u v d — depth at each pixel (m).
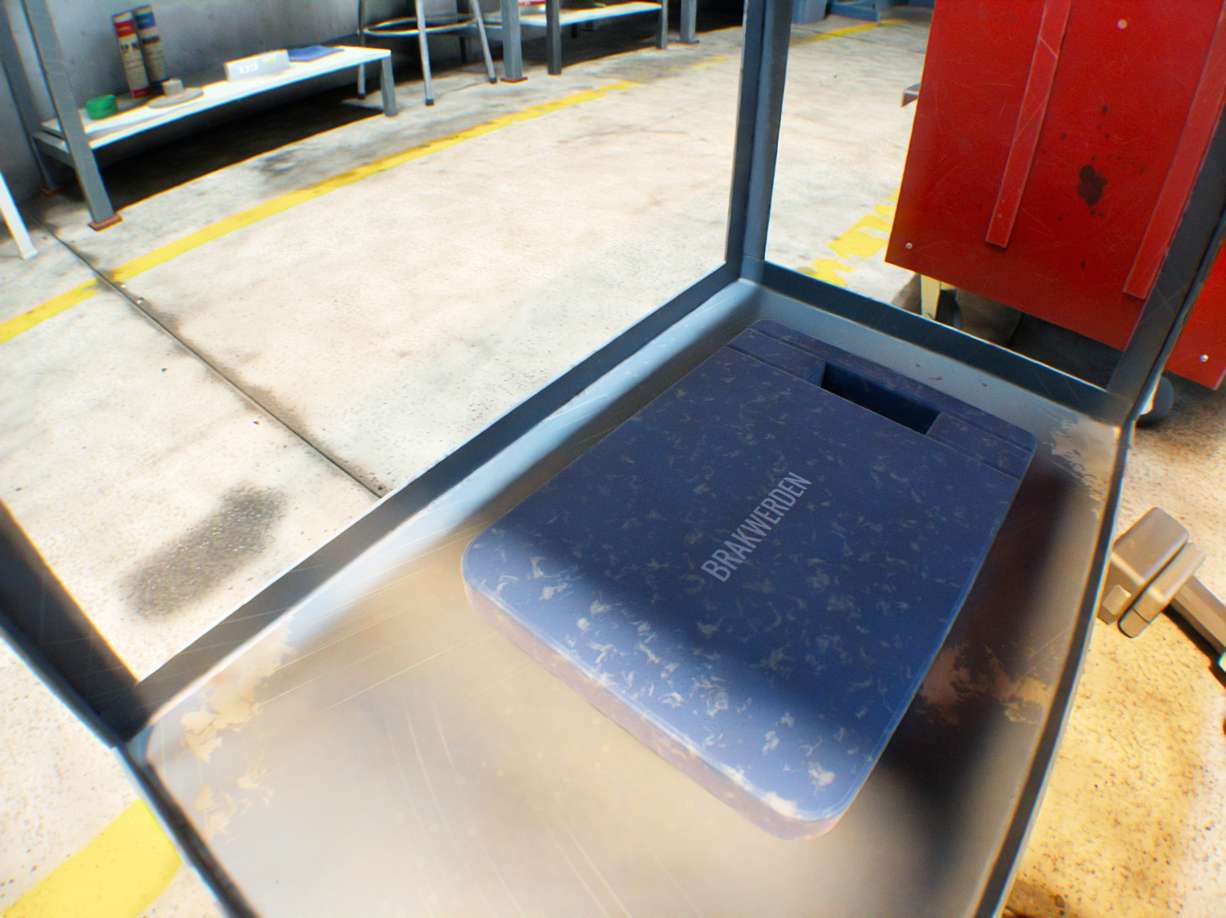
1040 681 0.404
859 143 1.755
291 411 0.883
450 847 0.340
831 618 0.407
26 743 0.517
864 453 0.520
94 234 1.406
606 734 0.392
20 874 0.429
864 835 0.340
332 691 0.410
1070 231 0.738
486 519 0.521
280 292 1.135
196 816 0.343
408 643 0.438
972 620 0.443
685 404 0.566
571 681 0.403
